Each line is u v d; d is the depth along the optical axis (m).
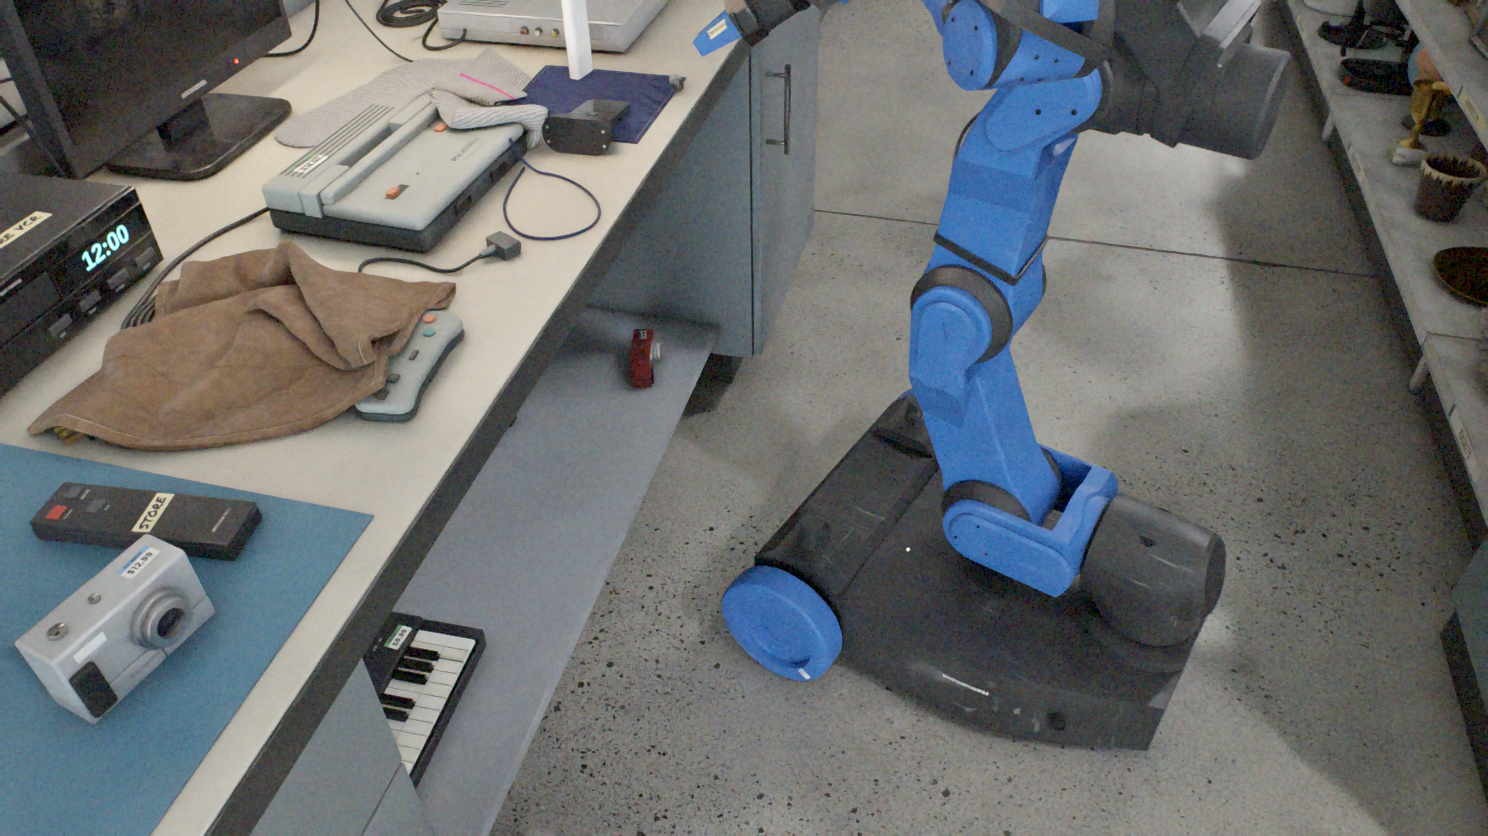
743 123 1.898
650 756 1.626
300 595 0.754
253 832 0.719
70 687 0.648
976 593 1.641
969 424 1.525
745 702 1.698
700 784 1.589
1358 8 3.330
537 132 1.267
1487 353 1.967
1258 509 2.005
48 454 0.872
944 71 3.577
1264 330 2.439
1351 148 2.828
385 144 1.174
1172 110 1.107
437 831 1.360
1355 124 2.914
